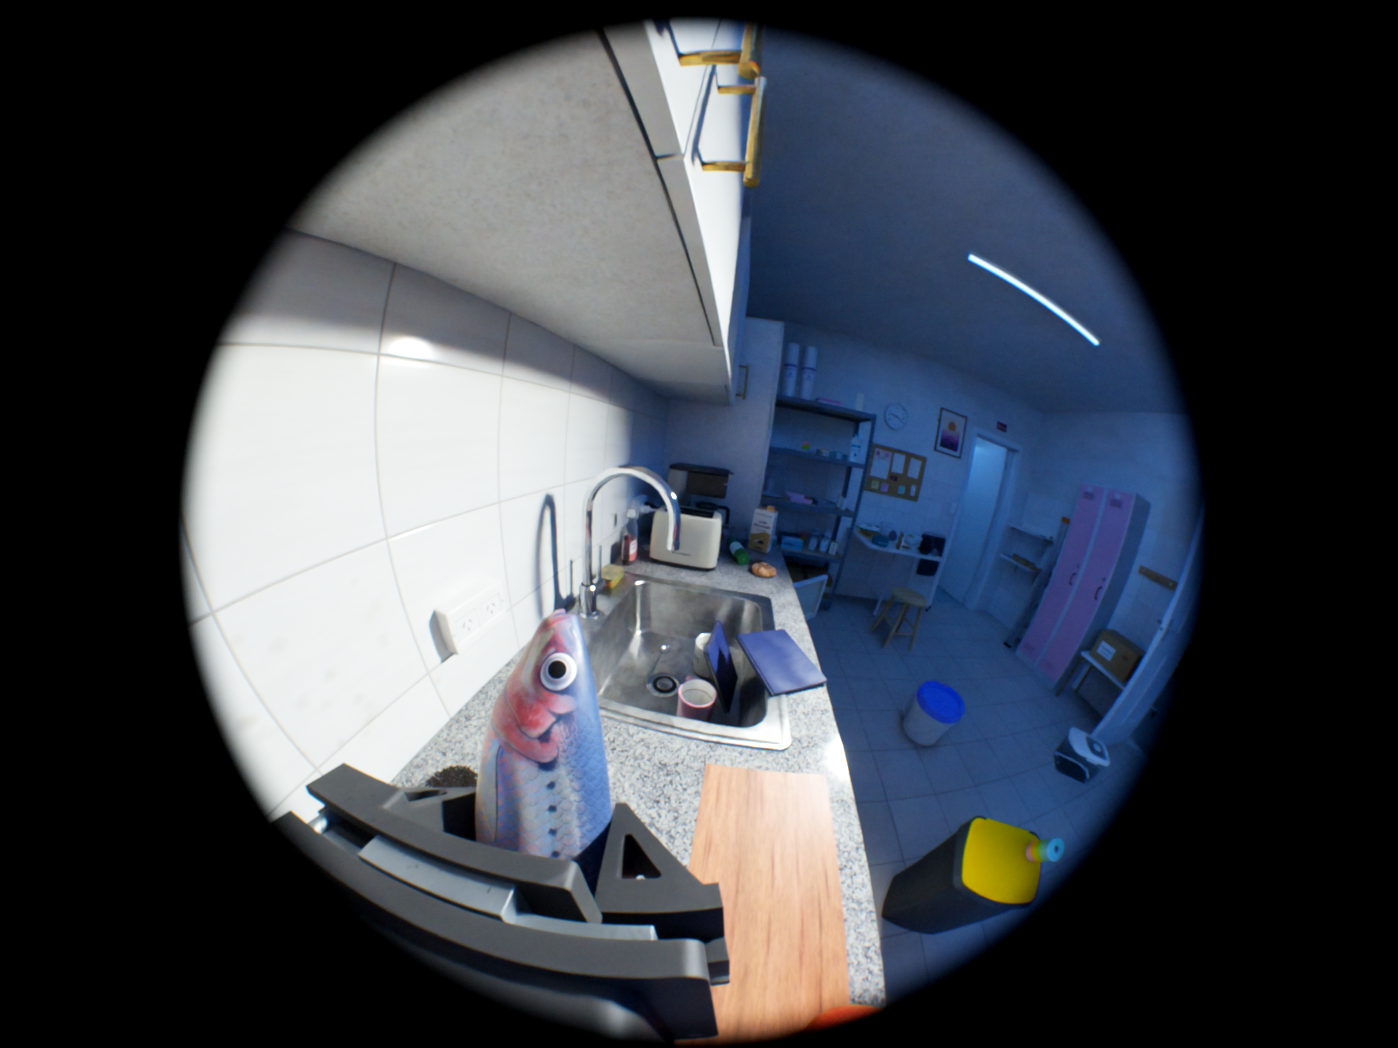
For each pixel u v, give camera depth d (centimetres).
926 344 182.3
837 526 270.8
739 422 130.1
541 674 8.4
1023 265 54.4
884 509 258.2
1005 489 229.7
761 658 57.4
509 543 45.4
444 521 31.0
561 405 52.9
